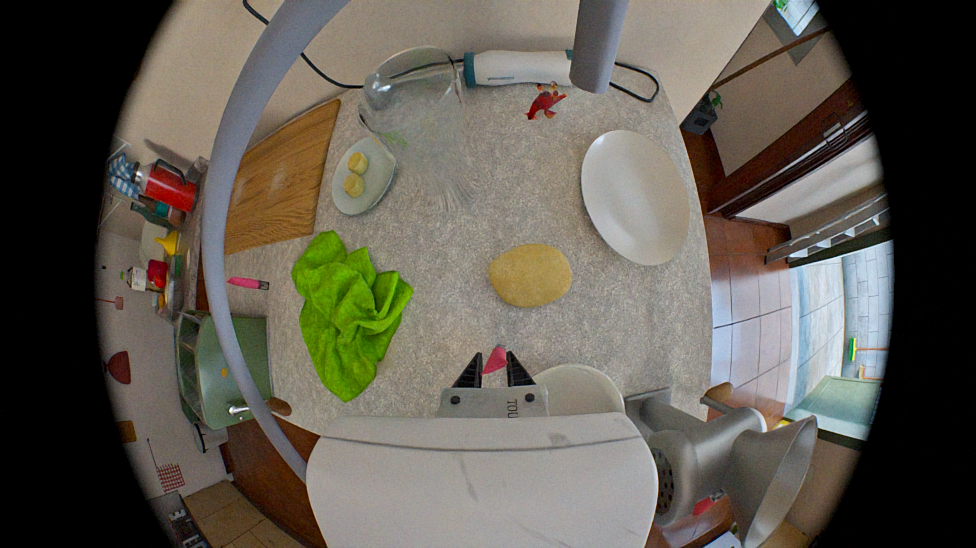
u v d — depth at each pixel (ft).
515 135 1.081
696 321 0.911
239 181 1.224
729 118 2.754
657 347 0.920
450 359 0.988
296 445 3.572
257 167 1.203
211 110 0.731
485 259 1.024
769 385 2.841
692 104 1.254
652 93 1.064
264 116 1.126
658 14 0.701
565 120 1.073
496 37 1.051
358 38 0.894
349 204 1.082
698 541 2.493
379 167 1.108
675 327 0.920
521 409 0.420
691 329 0.910
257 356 0.952
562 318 0.972
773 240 3.217
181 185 0.881
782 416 2.600
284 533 2.884
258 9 0.397
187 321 0.668
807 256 2.357
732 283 3.276
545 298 0.956
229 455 3.664
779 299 3.045
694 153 3.629
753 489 0.182
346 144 1.168
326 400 1.007
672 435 0.431
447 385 0.976
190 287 1.047
